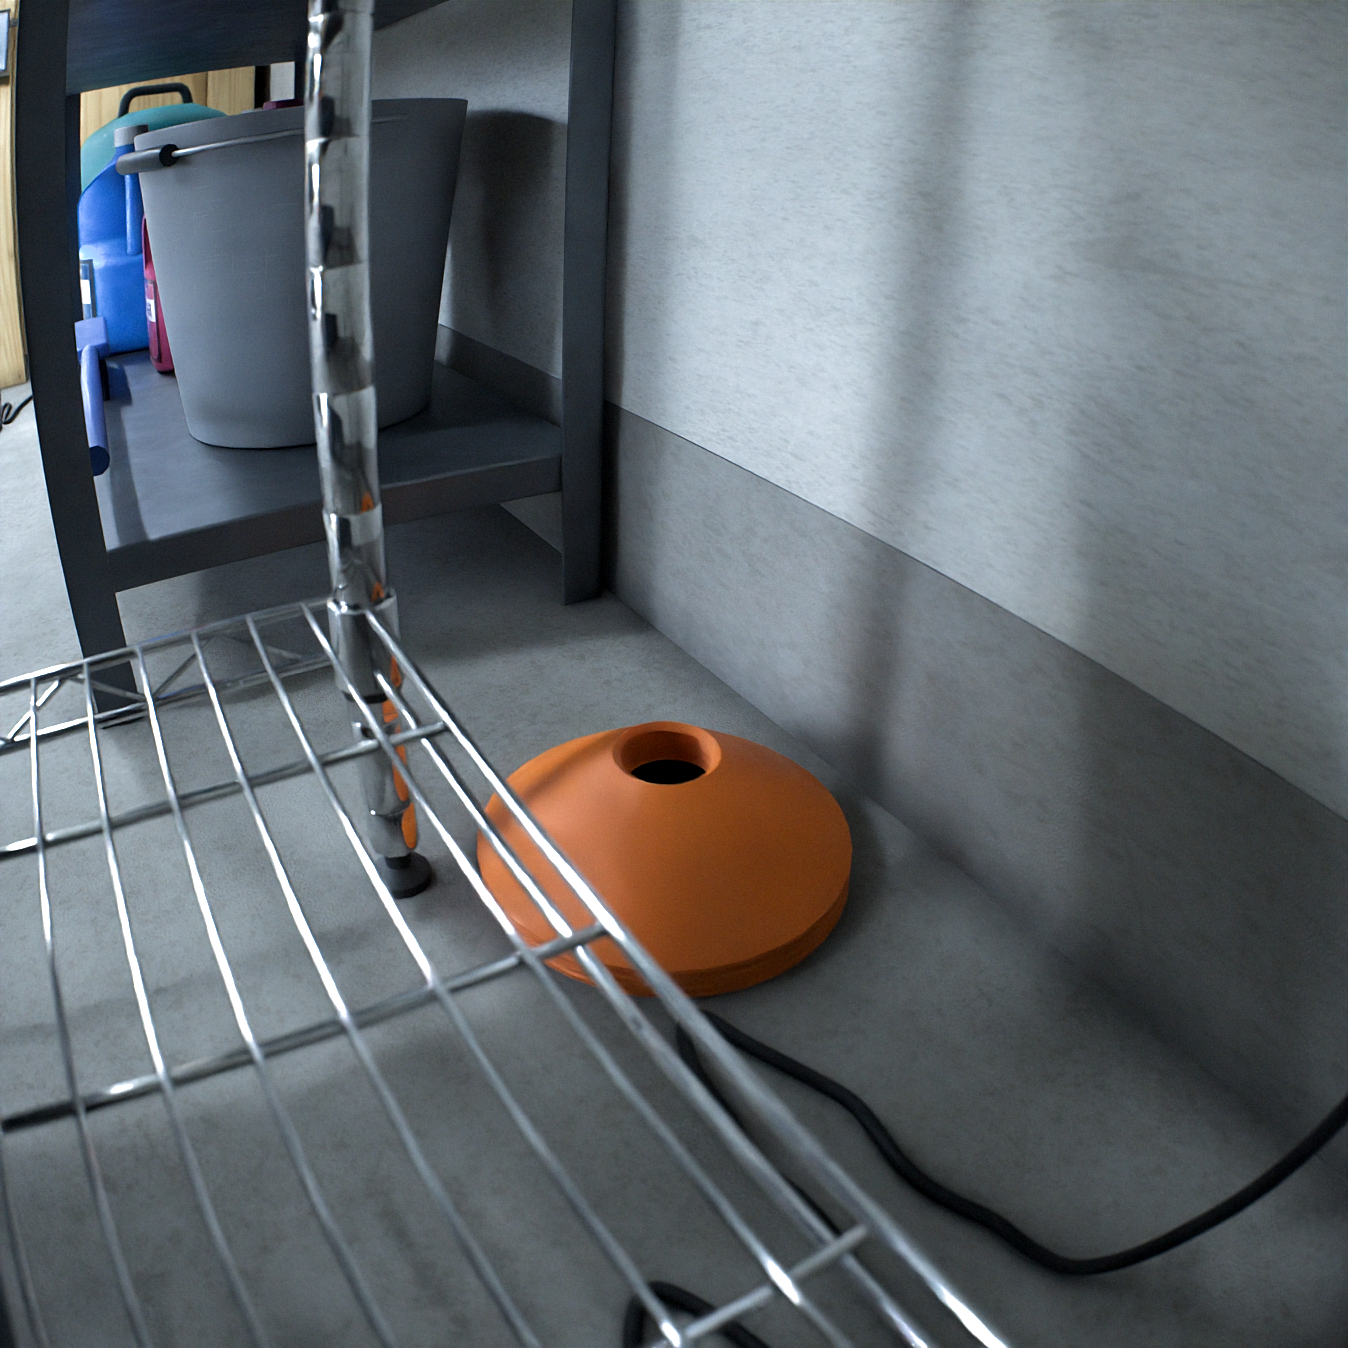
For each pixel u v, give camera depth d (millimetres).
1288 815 336
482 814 334
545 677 668
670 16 528
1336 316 271
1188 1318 278
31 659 653
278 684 347
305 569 799
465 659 683
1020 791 466
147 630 699
